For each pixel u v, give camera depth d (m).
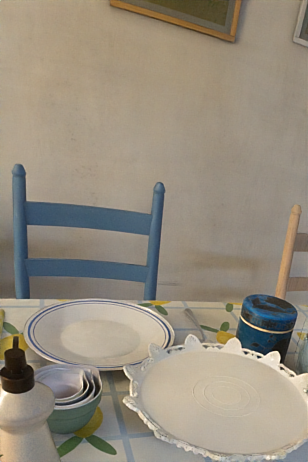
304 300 2.629
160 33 1.509
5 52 1.338
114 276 1.110
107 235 1.896
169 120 1.718
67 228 1.798
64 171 1.659
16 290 1.011
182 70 1.621
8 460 0.413
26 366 0.397
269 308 0.754
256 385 0.646
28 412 0.387
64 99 1.507
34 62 1.394
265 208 2.158
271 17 1.630
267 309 0.749
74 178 1.692
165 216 1.963
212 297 2.339
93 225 1.033
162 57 1.563
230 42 1.629
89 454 0.529
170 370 0.622
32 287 1.877
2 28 1.294
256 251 2.287
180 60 1.596
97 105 1.569
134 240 1.966
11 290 1.840
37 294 1.906
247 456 0.503
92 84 1.518
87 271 1.077
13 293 1.852
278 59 1.745
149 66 1.563
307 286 1.387
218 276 2.278
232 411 0.579
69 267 1.051
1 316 0.723
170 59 1.579
